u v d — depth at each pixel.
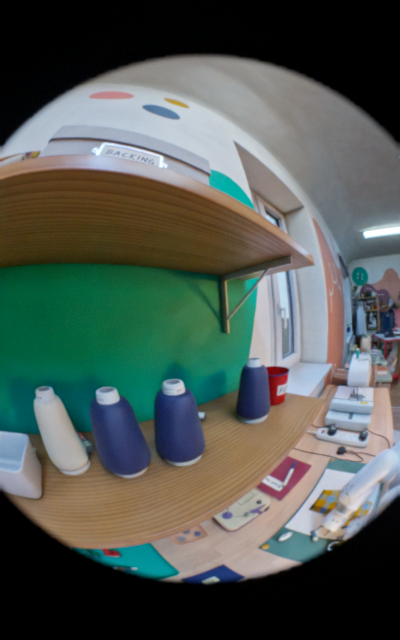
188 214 0.145
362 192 1.076
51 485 0.059
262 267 0.304
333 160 0.823
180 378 0.324
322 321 1.108
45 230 0.106
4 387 0.116
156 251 0.229
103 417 0.127
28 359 0.159
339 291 1.712
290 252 0.239
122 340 0.263
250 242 0.212
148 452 0.152
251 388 0.253
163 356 0.306
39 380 0.167
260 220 0.167
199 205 0.131
